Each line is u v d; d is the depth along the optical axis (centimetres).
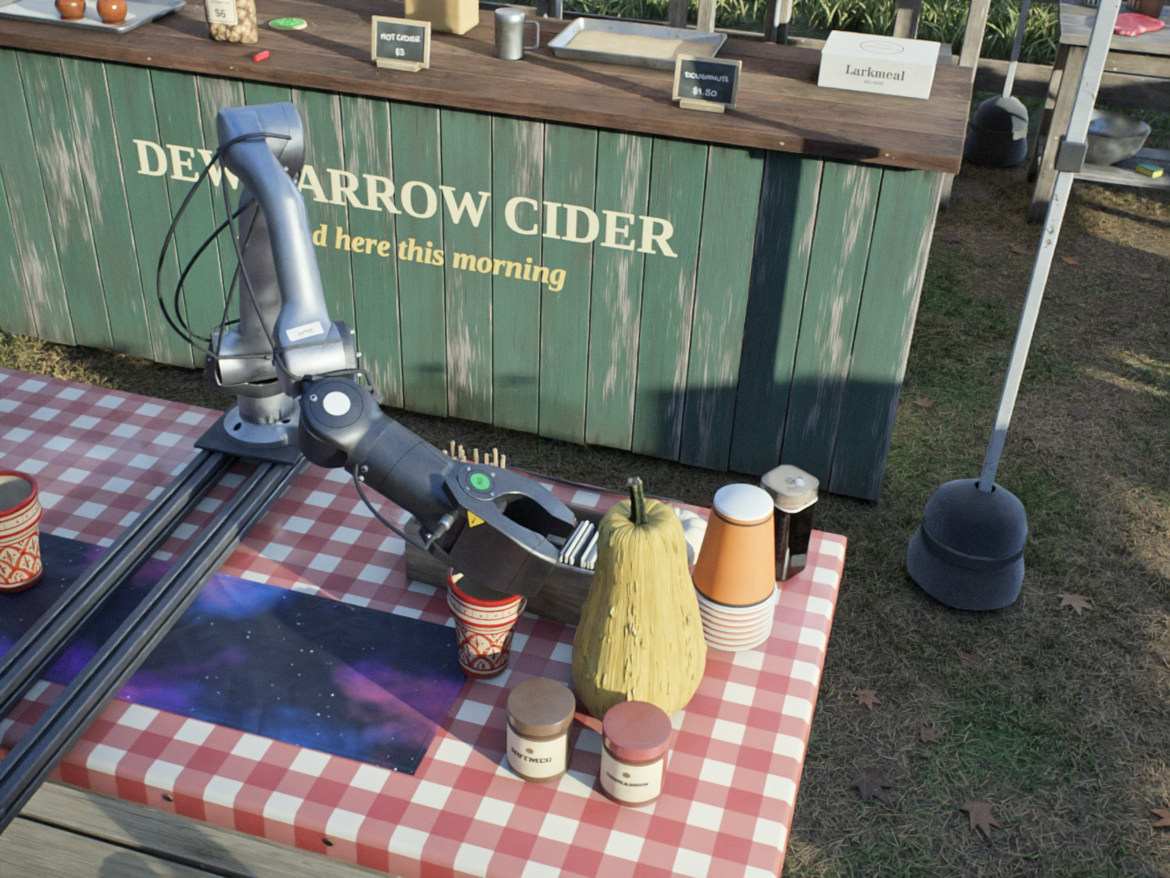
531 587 117.2
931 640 268.7
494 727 120.9
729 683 127.2
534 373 316.6
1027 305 246.9
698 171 276.7
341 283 319.4
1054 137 446.6
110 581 133.3
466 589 125.5
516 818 111.8
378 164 298.7
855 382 292.2
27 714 120.1
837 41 295.5
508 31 296.3
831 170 268.1
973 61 441.3
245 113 120.3
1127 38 423.4
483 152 289.2
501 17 294.8
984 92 598.0
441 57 299.9
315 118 297.2
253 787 113.6
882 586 281.0
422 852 108.7
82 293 345.8
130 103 309.8
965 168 510.3
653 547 109.6
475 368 321.0
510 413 325.1
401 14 331.3
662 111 272.3
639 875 107.1
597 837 110.3
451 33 317.8
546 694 114.4
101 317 348.3
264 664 126.9
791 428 303.5
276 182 117.3
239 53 296.5
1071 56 431.4
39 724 115.0
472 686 125.4
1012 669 262.1
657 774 111.7
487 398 324.8
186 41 303.0
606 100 277.2
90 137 318.4
